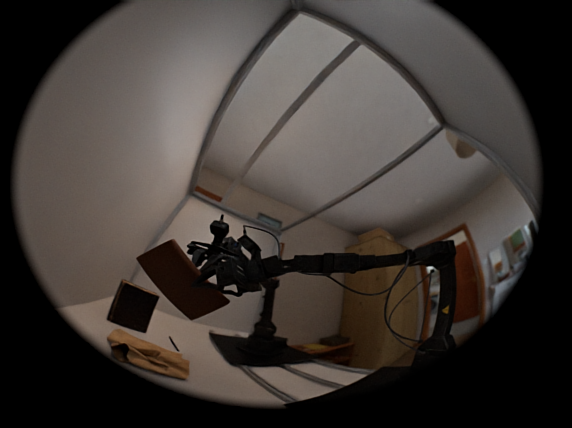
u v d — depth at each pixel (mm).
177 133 440
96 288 171
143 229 555
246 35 267
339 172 1453
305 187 1685
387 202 1619
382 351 366
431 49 108
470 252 1122
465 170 971
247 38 287
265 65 844
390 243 1541
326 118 1092
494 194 741
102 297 189
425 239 1706
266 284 536
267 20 239
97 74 61
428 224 1797
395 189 1452
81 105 71
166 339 188
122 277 397
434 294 2045
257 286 263
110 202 259
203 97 419
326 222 2113
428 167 1141
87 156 136
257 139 1351
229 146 1456
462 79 108
